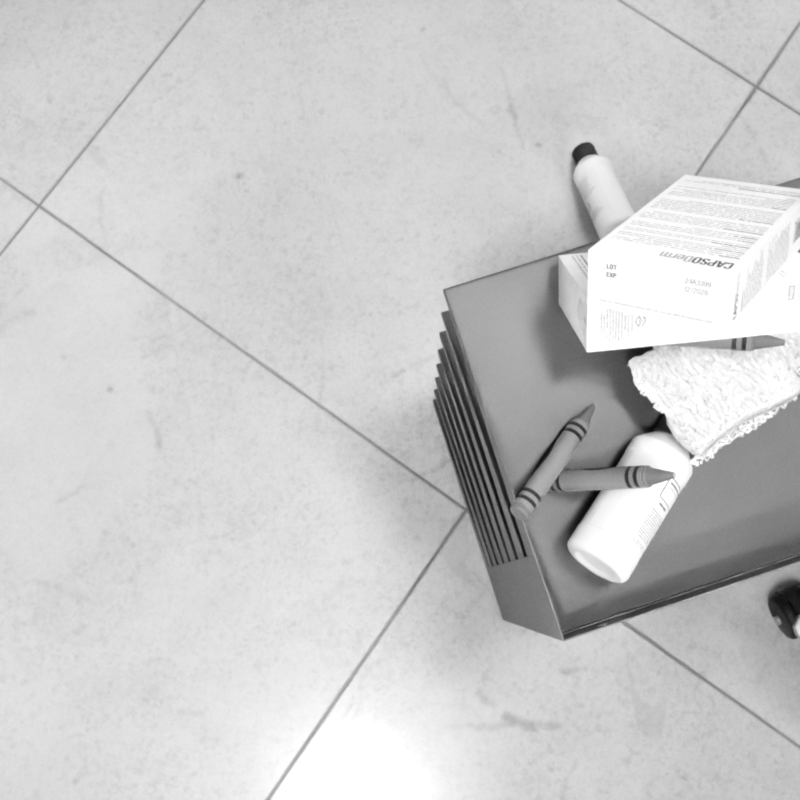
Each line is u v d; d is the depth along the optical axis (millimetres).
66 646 1078
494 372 699
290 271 1151
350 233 1159
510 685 1068
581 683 1068
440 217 1162
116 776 1054
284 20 1207
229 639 1079
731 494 698
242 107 1188
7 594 1088
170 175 1173
